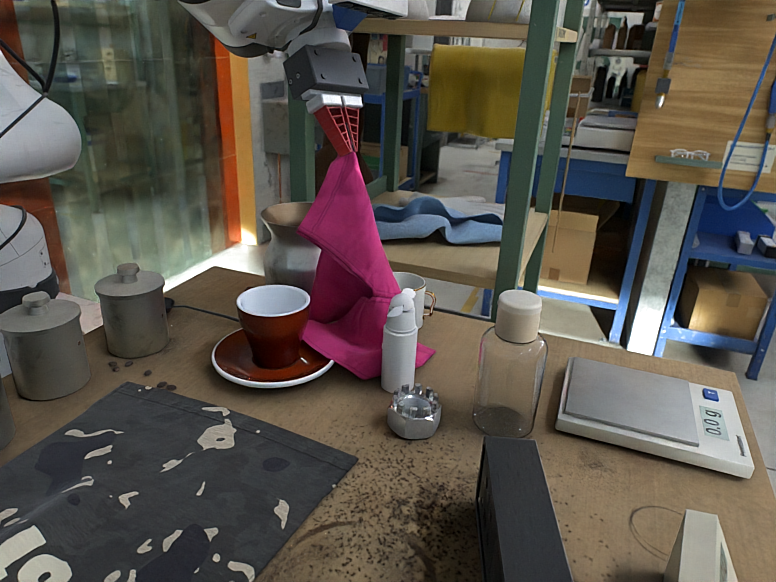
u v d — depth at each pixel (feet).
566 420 1.807
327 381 2.058
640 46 15.254
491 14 2.444
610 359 2.287
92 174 13.091
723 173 6.566
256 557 1.344
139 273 2.196
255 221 11.631
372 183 3.926
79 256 10.882
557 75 3.504
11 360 1.840
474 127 4.014
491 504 1.309
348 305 2.373
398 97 3.919
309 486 1.560
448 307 9.510
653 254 7.666
